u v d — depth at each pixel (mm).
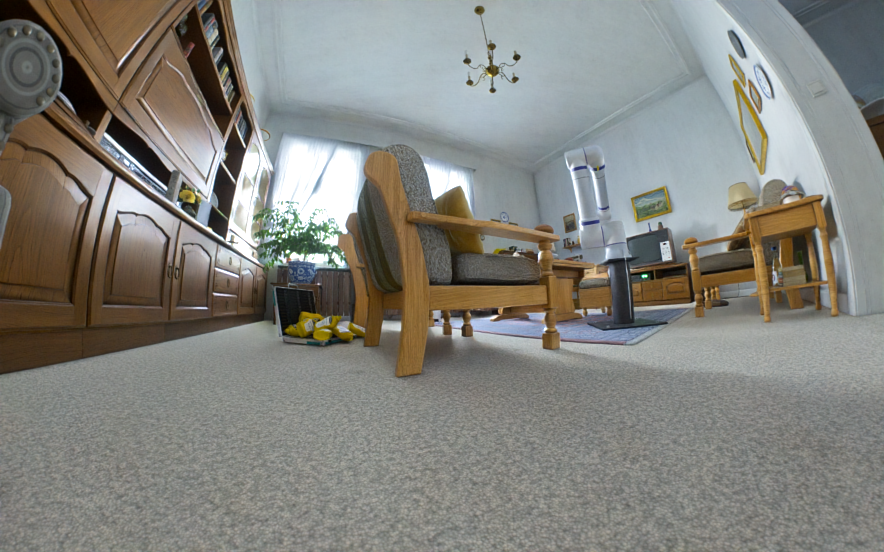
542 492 205
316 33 2047
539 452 288
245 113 1787
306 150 3313
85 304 308
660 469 185
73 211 252
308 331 1324
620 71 2575
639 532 115
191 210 1258
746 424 183
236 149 1878
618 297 1453
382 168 791
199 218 1141
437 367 835
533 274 1140
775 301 1075
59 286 213
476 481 239
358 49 2407
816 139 354
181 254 921
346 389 577
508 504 194
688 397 329
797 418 128
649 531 111
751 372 314
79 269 288
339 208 3507
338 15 1884
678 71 2249
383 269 1014
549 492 203
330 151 3493
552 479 224
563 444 298
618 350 822
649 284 2939
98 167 320
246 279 2004
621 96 3052
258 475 199
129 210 504
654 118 3066
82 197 281
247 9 1379
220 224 1755
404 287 775
